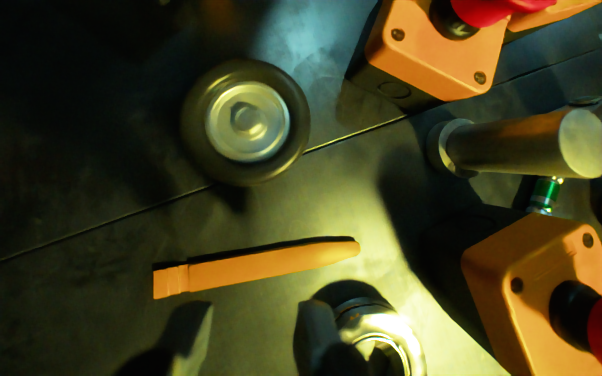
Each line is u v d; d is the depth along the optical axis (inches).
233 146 3.55
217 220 4.70
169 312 4.34
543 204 5.70
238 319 4.53
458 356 5.25
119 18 4.86
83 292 4.14
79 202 4.30
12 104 4.31
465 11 3.34
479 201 5.87
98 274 4.21
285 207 4.98
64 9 4.68
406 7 3.85
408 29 3.80
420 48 3.80
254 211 4.85
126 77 4.73
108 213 4.36
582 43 7.30
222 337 4.44
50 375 3.91
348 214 5.21
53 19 4.62
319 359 2.23
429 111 5.95
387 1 4.22
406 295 5.21
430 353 5.14
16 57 4.42
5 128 4.24
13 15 4.50
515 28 5.08
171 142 4.73
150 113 4.73
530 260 3.61
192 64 5.01
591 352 3.22
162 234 4.48
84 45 4.67
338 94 5.54
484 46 4.05
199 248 4.57
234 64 3.39
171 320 2.44
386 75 4.60
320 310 2.81
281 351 4.60
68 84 4.52
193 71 4.99
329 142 5.36
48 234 4.15
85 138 4.46
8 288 3.95
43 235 4.14
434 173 5.74
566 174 3.41
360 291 5.03
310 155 5.22
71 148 4.39
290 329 4.68
